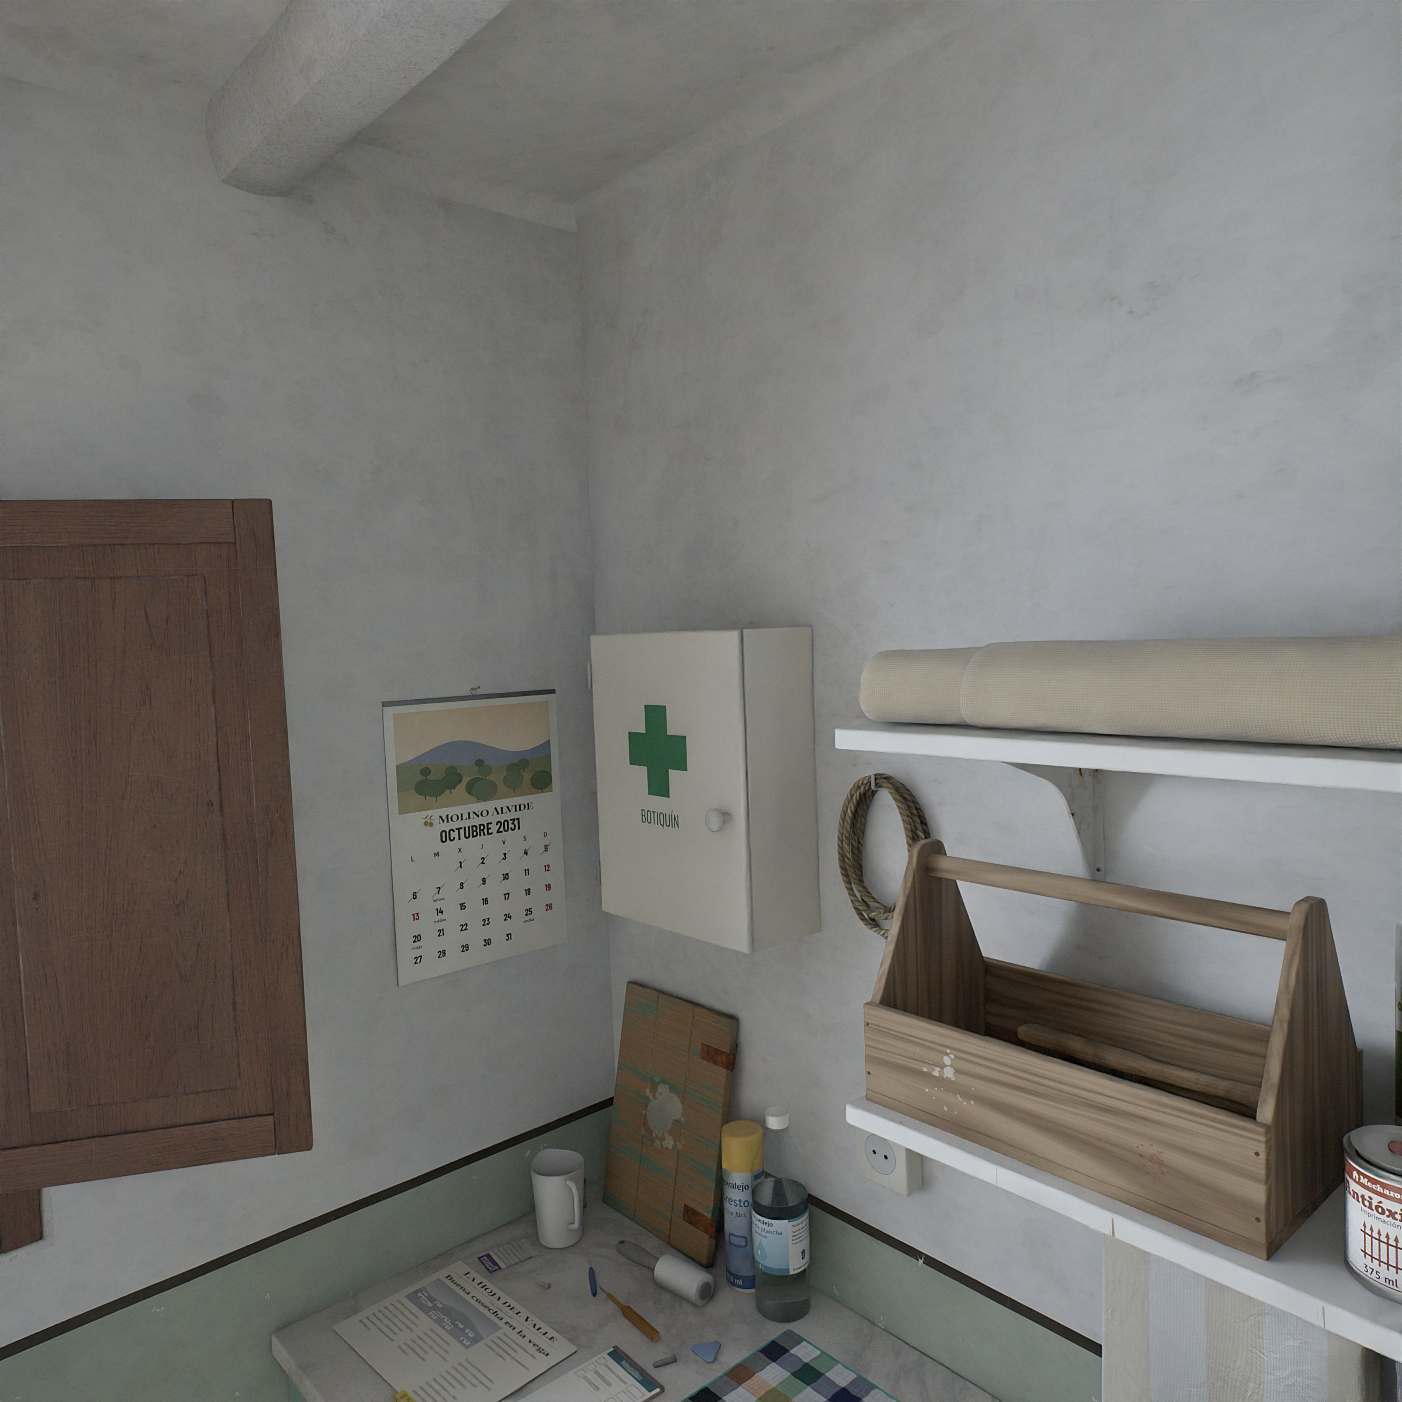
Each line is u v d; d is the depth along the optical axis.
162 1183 1.409
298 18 1.166
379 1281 1.616
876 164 1.326
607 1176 1.798
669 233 1.624
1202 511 1.064
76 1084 1.256
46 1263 1.326
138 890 1.256
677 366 1.633
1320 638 0.791
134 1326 1.394
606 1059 1.889
